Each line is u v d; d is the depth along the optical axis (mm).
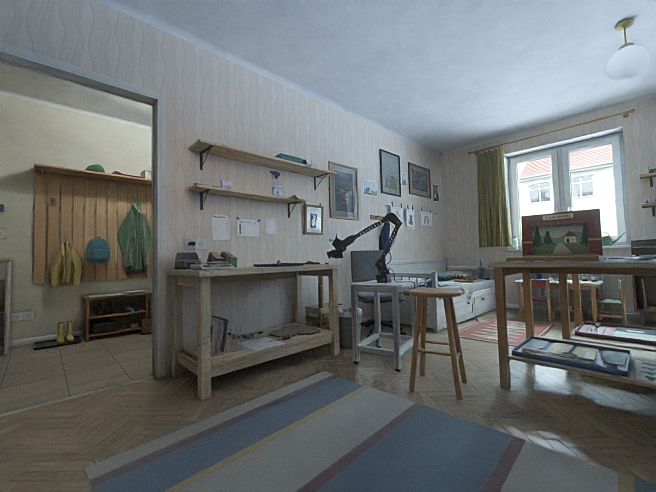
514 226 4640
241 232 2636
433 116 3921
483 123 4170
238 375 2156
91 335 3222
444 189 5268
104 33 2031
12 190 3113
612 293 3708
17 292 3100
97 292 3547
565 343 1997
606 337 2113
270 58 2706
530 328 2251
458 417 1513
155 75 2233
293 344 2253
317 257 3230
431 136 4580
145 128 3978
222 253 2406
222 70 2597
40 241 3223
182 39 2380
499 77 3089
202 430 1457
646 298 3485
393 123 4097
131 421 1569
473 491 1039
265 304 2768
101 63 2011
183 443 1357
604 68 2982
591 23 2388
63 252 3282
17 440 1424
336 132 3531
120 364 2455
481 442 1308
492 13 2263
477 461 1189
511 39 2544
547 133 4094
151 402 1775
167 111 2277
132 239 3721
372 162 3973
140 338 3279
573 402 1647
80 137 3512
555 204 4274
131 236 3690
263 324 2743
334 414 1573
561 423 1450
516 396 1733
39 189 3239
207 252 2429
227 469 1180
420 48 2626
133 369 2333
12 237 3095
